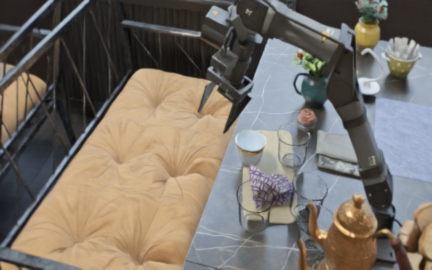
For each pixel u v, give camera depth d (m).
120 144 2.081
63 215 1.767
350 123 1.217
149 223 1.793
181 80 2.411
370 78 1.935
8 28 2.434
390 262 1.286
